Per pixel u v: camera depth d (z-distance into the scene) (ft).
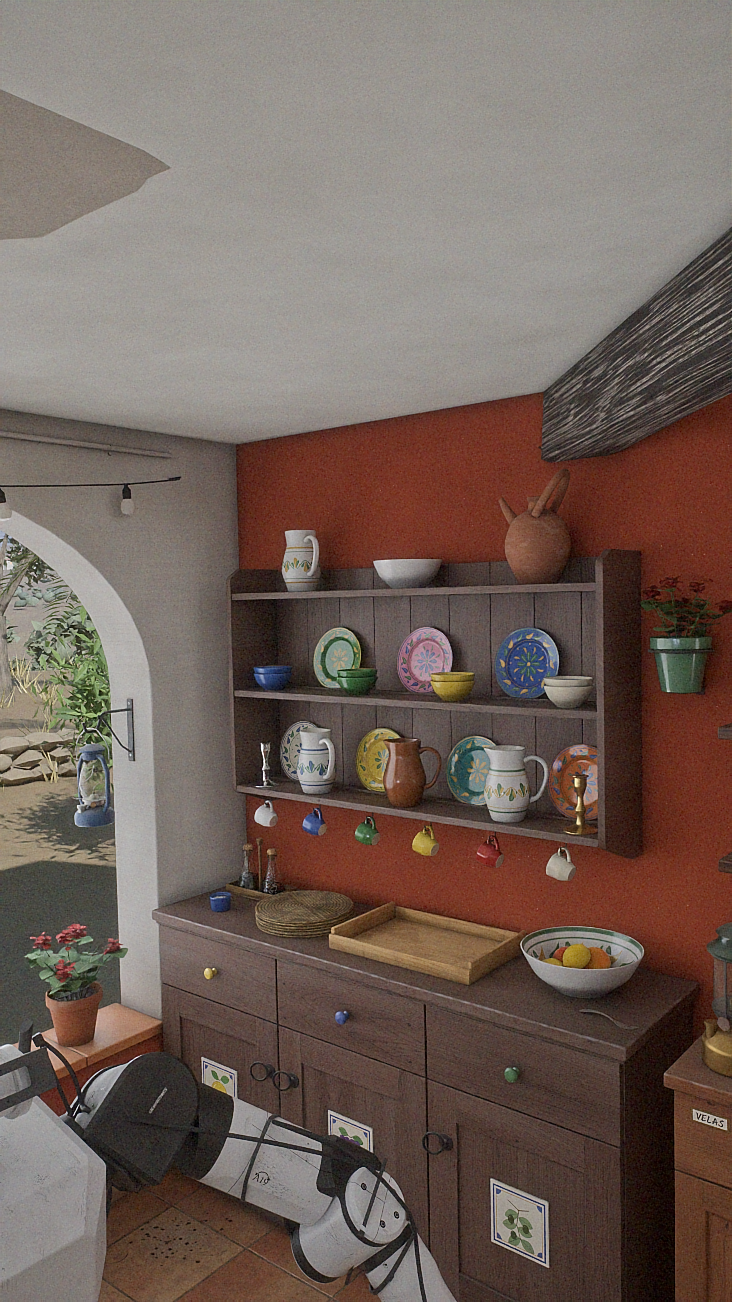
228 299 5.744
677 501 7.810
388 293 5.696
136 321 6.148
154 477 10.100
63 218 4.492
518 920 8.963
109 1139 3.161
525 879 8.892
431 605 9.338
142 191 4.221
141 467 9.967
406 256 5.089
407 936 9.044
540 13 2.996
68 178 4.073
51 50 3.139
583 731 8.393
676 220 4.679
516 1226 7.482
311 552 9.820
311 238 4.809
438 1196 7.935
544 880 8.767
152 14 2.959
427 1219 8.020
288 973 8.897
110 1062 9.781
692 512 7.738
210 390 8.176
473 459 9.005
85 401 8.507
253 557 10.904
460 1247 7.853
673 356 5.536
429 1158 7.973
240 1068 9.421
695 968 7.922
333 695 9.361
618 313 6.200
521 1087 7.374
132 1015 10.415
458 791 9.093
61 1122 3.174
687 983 7.861
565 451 7.945
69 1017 9.628
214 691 10.797
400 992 8.010
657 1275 7.434
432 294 5.732
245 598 9.999
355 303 5.874
